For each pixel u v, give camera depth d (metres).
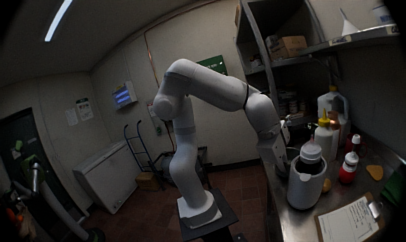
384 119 0.136
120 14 0.988
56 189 0.941
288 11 0.549
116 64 1.755
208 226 0.365
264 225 0.841
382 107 0.145
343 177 0.221
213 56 1.455
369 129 0.240
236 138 1.706
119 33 1.365
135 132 2.055
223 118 1.663
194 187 0.368
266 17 0.665
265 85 1.425
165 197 1.620
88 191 1.268
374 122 0.203
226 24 1.293
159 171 2.199
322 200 0.232
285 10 0.540
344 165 0.231
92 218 1.187
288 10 0.534
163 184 1.944
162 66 1.620
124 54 1.674
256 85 1.451
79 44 1.035
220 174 1.838
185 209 0.395
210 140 1.795
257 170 1.644
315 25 0.413
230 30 1.310
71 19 0.568
